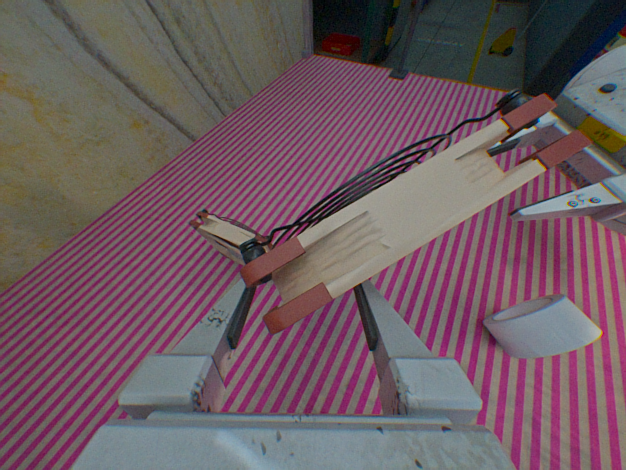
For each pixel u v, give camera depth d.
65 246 0.463
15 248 0.406
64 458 0.286
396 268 0.401
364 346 0.338
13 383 0.334
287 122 0.662
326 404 0.303
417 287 0.381
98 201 0.489
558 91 1.748
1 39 0.304
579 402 0.291
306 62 0.874
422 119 0.637
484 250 0.412
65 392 0.325
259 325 0.361
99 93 0.414
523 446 0.272
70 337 0.366
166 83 0.505
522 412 0.288
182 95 0.548
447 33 2.808
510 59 2.357
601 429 0.276
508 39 2.290
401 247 0.066
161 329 0.365
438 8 3.324
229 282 0.403
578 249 0.404
